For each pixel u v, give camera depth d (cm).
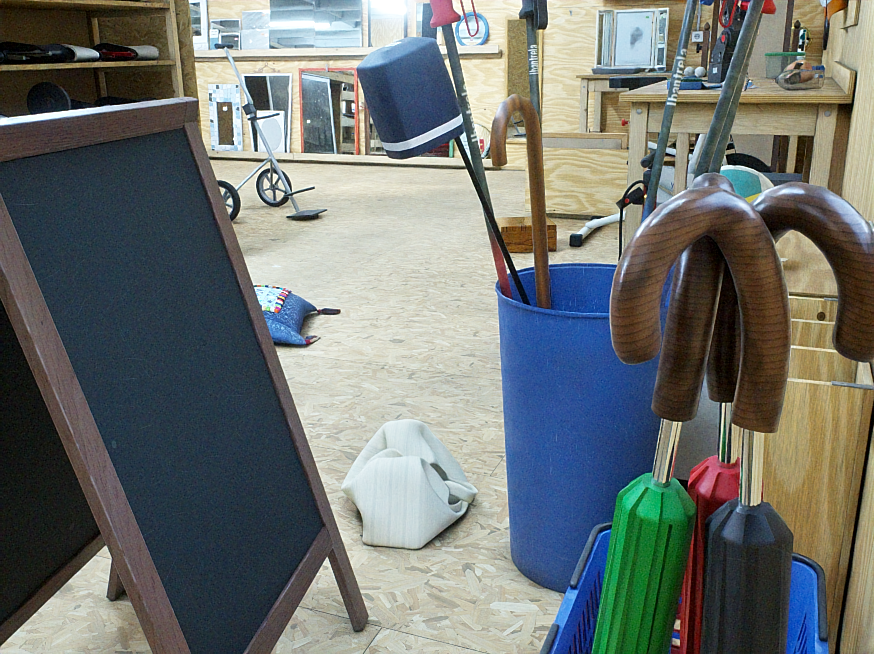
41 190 95.2
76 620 152.9
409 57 118.1
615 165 478.5
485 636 147.0
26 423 111.4
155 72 408.2
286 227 488.0
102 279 102.1
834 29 424.7
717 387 47.7
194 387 115.8
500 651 143.3
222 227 131.0
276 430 135.1
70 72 396.7
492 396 247.7
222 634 110.1
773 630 45.3
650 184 160.0
